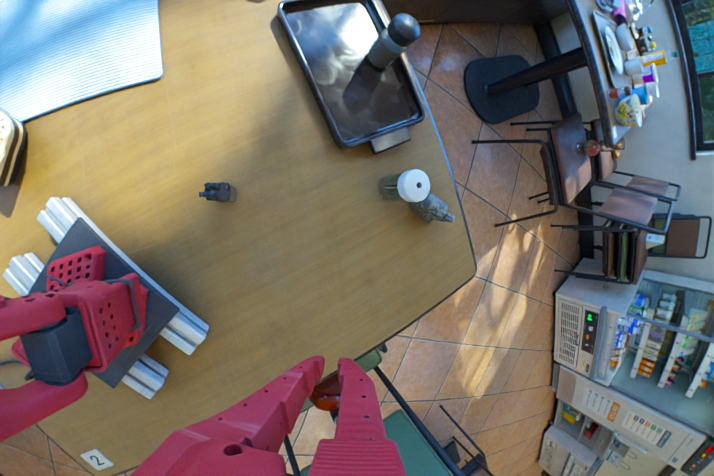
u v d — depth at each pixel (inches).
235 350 10.67
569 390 72.76
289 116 10.13
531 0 35.23
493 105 49.24
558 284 71.97
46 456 26.17
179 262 9.42
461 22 44.52
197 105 8.80
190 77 8.49
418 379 53.29
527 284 63.72
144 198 8.61
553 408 95.94
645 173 45.91
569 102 57.69
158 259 9.09
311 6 9.38
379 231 12.31
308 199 10.93
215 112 9.09
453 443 63.26
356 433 2.30
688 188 35.90
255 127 9.74
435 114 45.17
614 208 31.15
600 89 21.35
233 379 10.79
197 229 9.52
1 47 4.82
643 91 19.74
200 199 9.41
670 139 36.35
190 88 8.58
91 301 4.16
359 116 10.97
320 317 11.87
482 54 47.94
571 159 35.45
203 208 9.50
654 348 44.85
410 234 12.96
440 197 13.33
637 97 20.31
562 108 60.70
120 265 7.42
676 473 42.43
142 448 9.42
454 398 59.90
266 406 2.79
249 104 9.50
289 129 10.22
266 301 10.89
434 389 55.99
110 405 8.73
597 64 20.31
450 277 14.39
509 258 58.59
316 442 46.51
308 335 11.79
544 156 36.23
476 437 69.56
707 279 35.40
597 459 68.01
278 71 9.66
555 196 37.21
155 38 7.55
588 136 41.36
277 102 9.87
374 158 11.71
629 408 48.14
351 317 12.45
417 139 12.38
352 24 10.17
